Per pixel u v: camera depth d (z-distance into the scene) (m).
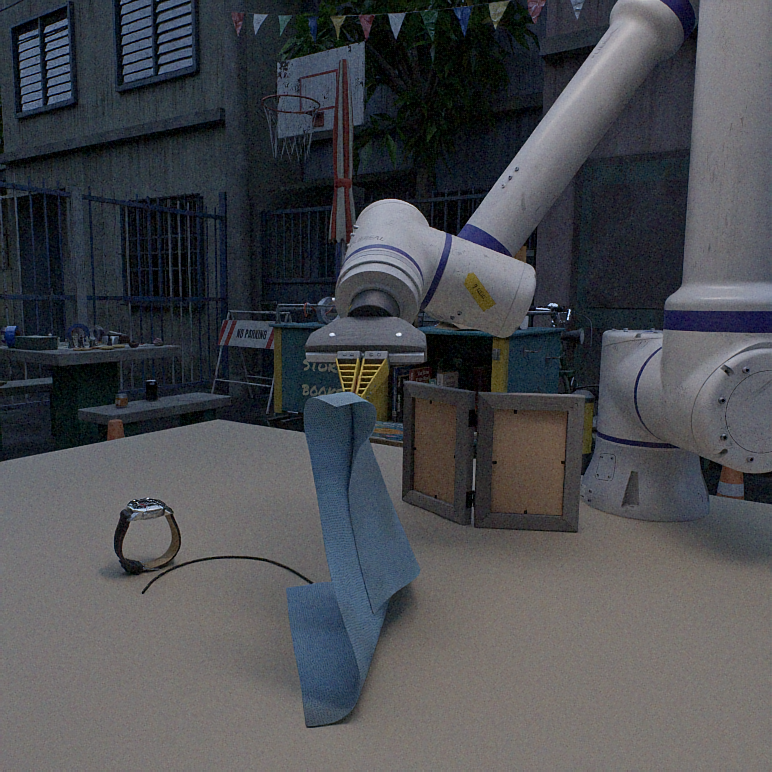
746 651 0.620
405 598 0.721
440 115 6.009
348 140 2.956
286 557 0.830
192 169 7.194
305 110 5.434
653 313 4.692
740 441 0.789
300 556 0.834
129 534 0.904
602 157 4.830
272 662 0.590
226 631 0.644
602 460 1.053
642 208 4.652
